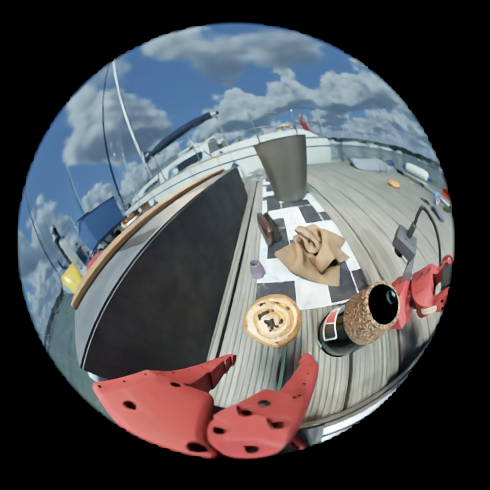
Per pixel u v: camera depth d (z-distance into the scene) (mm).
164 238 159
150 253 133
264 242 385
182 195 366
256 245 391
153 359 84
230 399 91
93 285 115
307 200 496
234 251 406
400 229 54
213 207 313
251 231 461
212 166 1722
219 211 344
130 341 72
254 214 559
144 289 114
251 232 456
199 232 242
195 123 2122
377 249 186
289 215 452
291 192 494
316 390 63
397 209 204
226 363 60
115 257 163
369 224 252
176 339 131
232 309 251
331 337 85
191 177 1868
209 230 280
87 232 735
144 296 111
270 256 332
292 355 135
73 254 973
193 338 162
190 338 156
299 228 275
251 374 128
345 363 76
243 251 409
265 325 177
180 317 153
